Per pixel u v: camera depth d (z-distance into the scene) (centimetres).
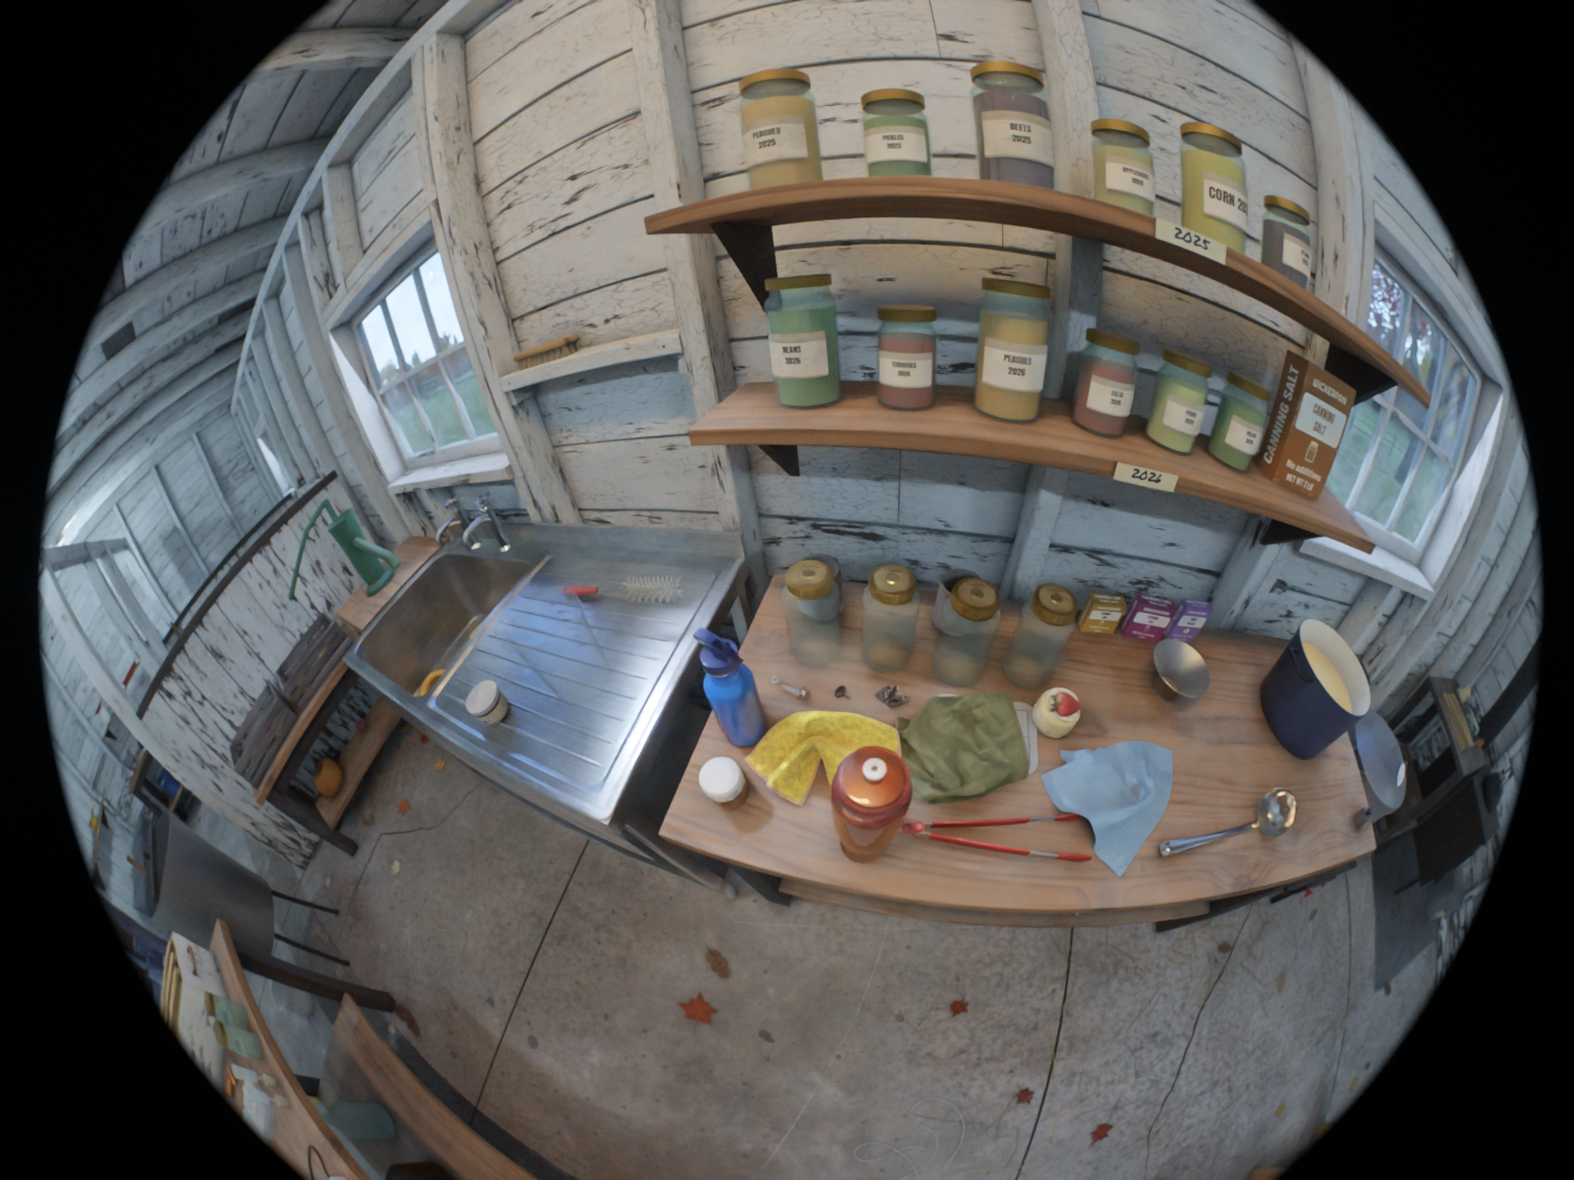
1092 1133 34.0
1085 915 74.3
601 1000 89.7
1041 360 40.5
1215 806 42.5
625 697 70.6
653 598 85.9
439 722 67.6
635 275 65.8
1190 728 53.6
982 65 17.6
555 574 99.7
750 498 93.6
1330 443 25.5
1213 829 40.0
